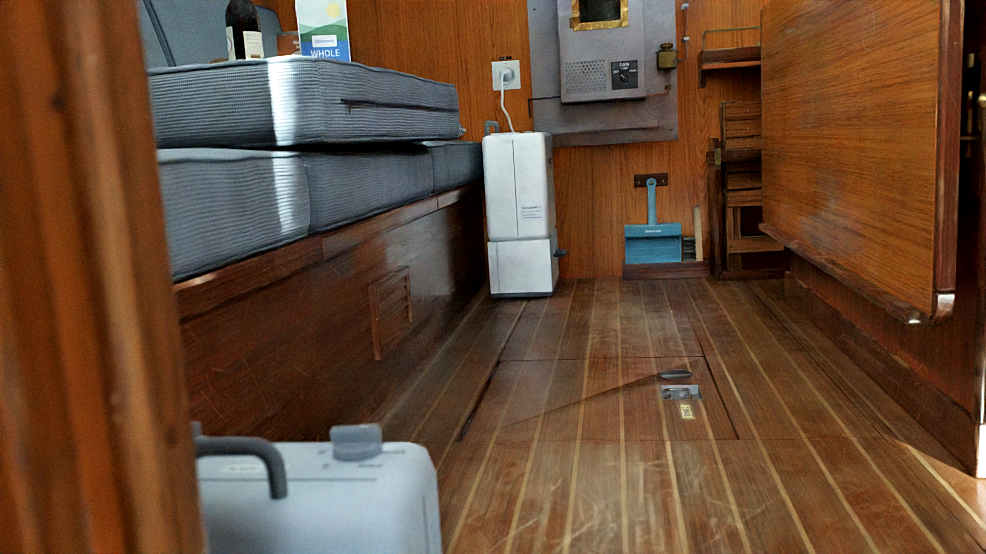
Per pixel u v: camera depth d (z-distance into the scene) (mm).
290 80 1053
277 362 997
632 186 2495
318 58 1054
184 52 1937
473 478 1084
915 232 1007
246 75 1069
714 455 1110
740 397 1340
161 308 324
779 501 963
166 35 1900
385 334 1453
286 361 1024
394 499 506
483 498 1022
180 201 750
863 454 1082
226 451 504
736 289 2231
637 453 1134
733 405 1304
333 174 1165
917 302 1009
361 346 1322
